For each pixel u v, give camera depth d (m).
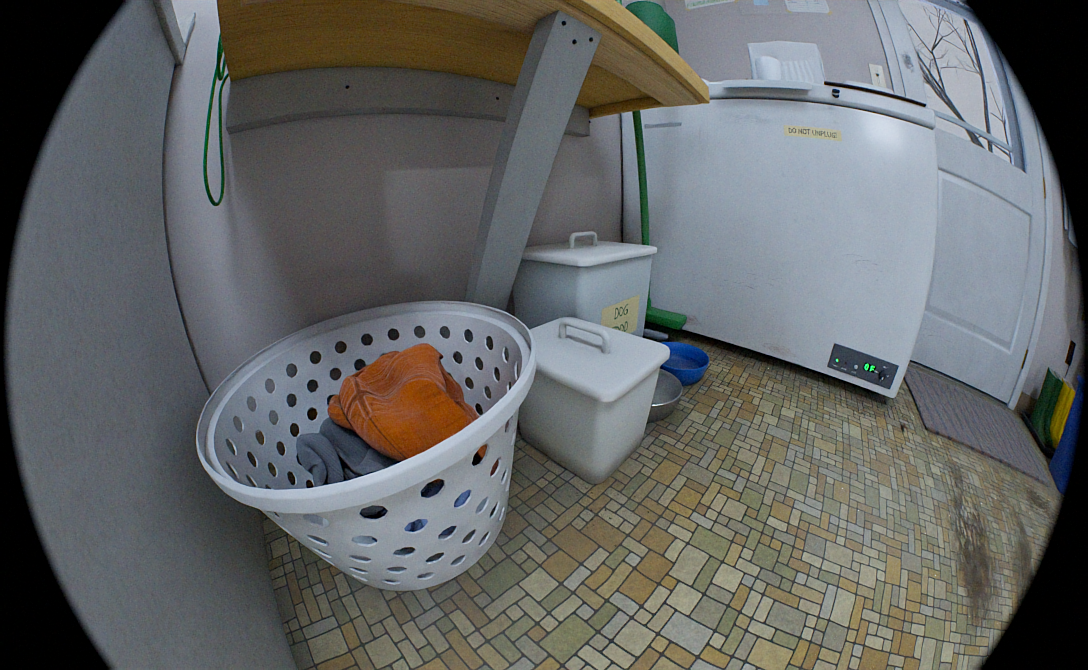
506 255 0.547
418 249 0.595
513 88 0.565
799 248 0.637
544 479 0.501
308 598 0.251
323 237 0.450
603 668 0.215
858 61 0.433
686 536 0.371
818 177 0.525
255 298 0.385
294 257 0.421
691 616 0.257
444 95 0.472
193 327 0.301
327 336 0.474
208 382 0.337
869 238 0.471
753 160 0.643
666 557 0.345
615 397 0.381
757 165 0.640
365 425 0.304
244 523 0.274
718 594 0.276
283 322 0.435
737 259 0.786
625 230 1.036
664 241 0.943
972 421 0.299
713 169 0.739
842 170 0.465
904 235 0.385
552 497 0.464
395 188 0.518
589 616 0.280
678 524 0.393
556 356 0.467
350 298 0.521
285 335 0.442
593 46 0.310
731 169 0.700
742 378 0.756
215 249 0.305
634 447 0.533
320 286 0.472
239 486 0.137
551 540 0.390
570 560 0.358
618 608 0.286
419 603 0.288
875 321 0.514
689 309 0.955
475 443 0.223
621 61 0.382
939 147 0.319
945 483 0.231
